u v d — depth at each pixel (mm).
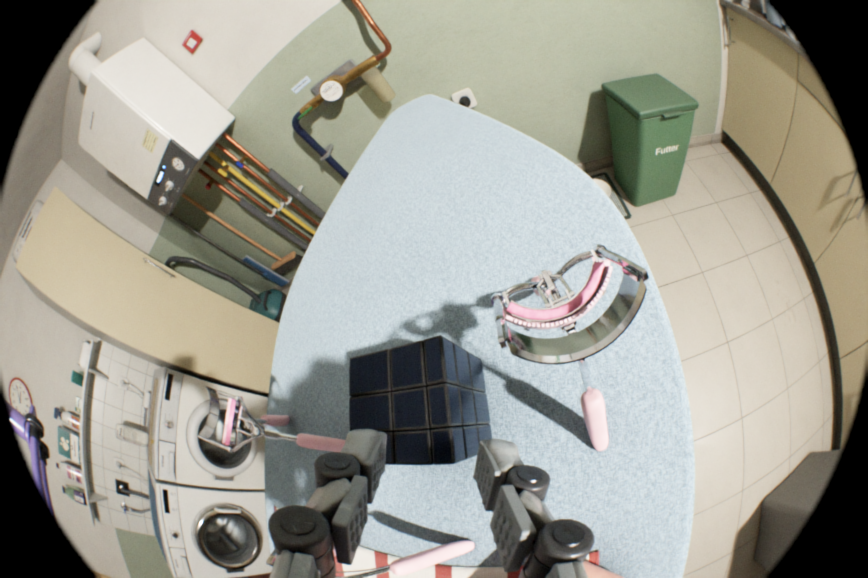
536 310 75
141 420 889
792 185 310
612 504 90
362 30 612
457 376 123
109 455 538
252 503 983
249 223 1397
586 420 96
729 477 352
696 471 457
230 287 1882
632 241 145
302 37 591
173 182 684
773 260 490
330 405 208
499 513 54
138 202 1011
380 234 269
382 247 258
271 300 1784
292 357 260
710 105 620
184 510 612
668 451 87
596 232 160
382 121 959
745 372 478
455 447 97
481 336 172
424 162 290
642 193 883
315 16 530
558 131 985
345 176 1100
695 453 493
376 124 969
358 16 562
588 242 160
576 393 129
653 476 85
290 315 293
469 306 186
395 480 154
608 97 708
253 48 569
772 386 367
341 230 312
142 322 833
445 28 627
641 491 85
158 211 1134
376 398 122
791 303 383
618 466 99
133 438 688
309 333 260
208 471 853
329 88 723
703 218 765
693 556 259
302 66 694
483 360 164
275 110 832
